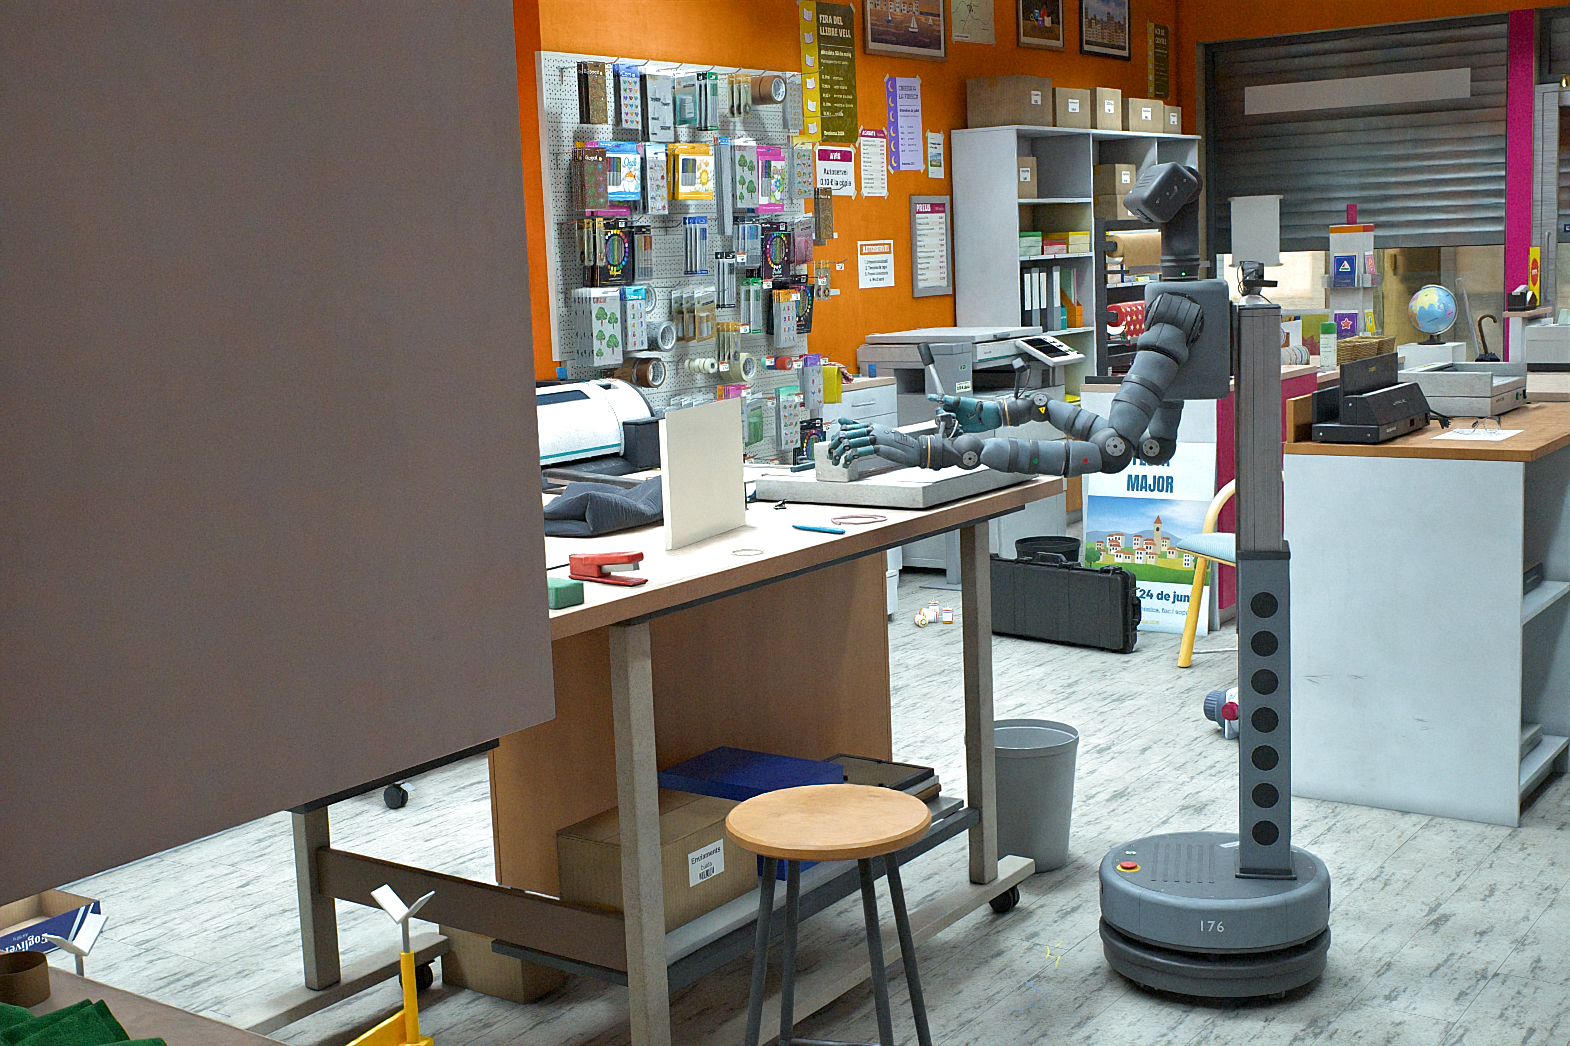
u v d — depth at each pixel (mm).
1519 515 4364
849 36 8156
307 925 3476
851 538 3305
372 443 847
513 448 923
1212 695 5400
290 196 803
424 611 879
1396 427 4647
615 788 3708
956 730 5561
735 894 3359
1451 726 4526
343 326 830
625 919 2995
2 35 690
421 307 868
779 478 3748
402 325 859
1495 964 3658
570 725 3756
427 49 864
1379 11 10282
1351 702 4664
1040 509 8138
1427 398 5101
